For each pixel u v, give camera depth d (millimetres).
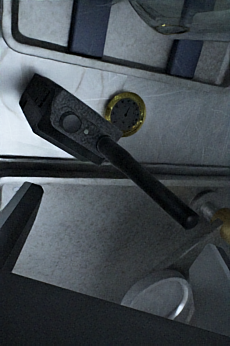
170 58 295
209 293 117
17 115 269
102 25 247
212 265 122
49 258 352
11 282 57
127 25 268
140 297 346
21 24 234
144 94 312
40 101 195
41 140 288
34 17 235
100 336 55
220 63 327
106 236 373
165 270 350
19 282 58
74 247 360
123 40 272
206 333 65
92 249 373
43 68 260
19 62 250
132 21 268
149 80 307
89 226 354
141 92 309
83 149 194
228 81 327
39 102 196
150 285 331
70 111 176
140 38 278
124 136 314
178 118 344
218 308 108
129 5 261
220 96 354
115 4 256
